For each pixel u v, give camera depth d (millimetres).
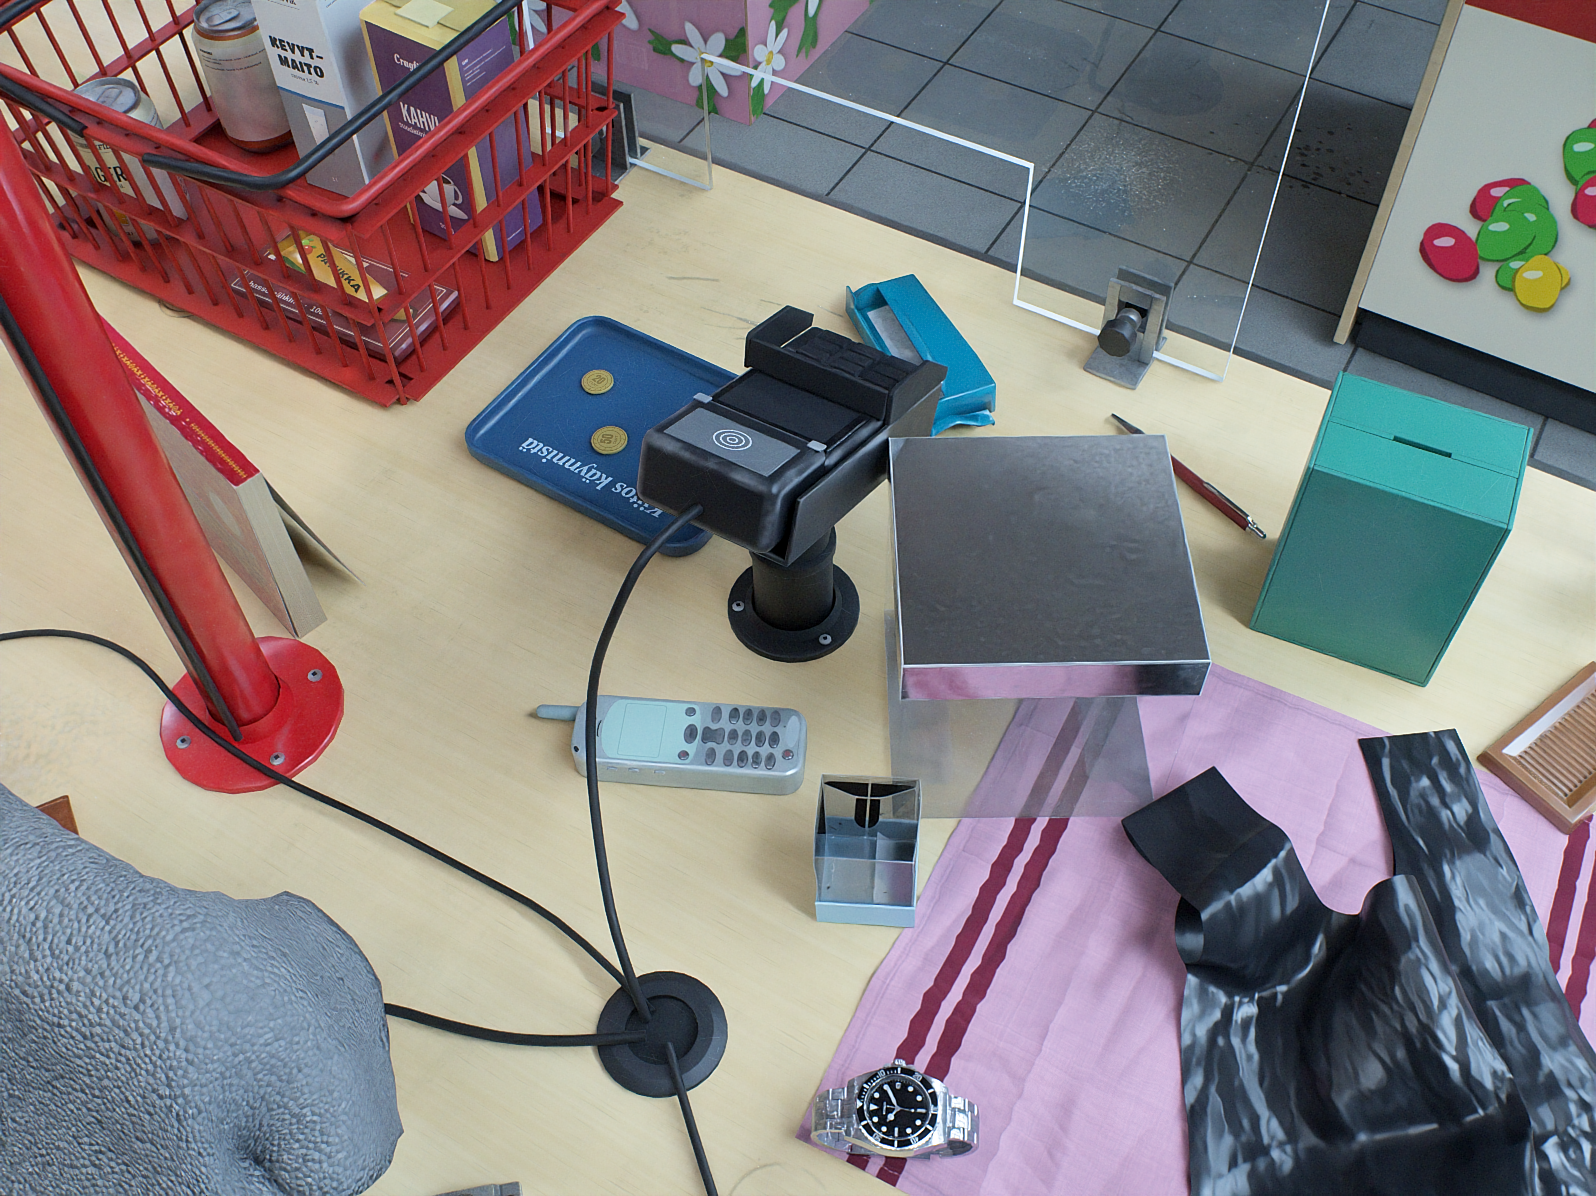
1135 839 837
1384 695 920
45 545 1003
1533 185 2028
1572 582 969
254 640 869
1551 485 1018
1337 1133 750
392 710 923
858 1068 787
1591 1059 769
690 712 890
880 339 1083
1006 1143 762
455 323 1100
